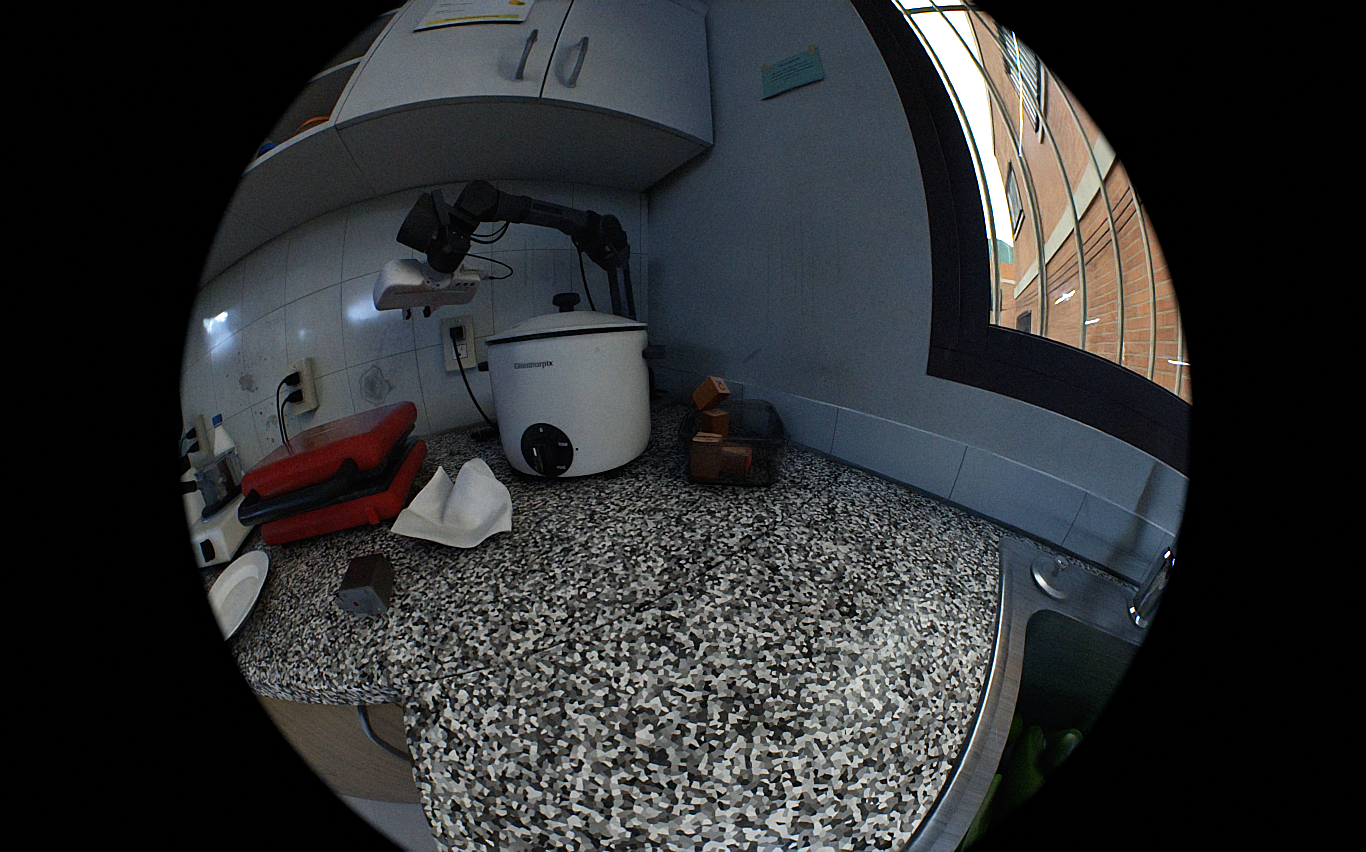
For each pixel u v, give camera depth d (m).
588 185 0.553
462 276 0.340
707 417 0.441
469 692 0.090
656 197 0.629
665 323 0.721
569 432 0.316
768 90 0.278
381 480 0.211
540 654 0.133
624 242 0.514
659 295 0.717
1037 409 0.154
